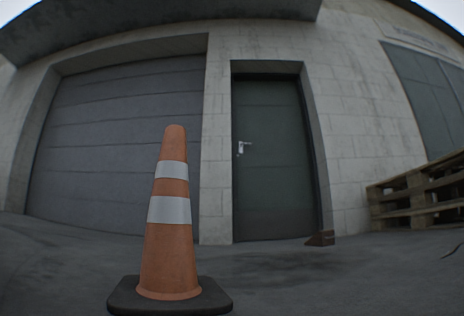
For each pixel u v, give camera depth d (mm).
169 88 2666
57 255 579
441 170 967
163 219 430
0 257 316
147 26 2588
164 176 476
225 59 2271
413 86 2123
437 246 484
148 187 2240
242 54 2293
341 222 1606
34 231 962
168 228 424
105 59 2745
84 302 283
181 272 394
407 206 1385
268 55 2279
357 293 346
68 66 2713
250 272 679
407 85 2126
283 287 482
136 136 2451
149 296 350
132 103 2623
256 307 361
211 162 1842
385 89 2096
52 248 666
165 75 2755
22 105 2282
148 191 2224
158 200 451
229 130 1945
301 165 2165
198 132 2436
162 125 2489
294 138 2282
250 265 802
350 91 2080
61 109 2689
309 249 1112
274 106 2435
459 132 1857
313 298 374
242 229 1963
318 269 627
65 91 2813
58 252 629
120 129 2498
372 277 422
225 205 1706
